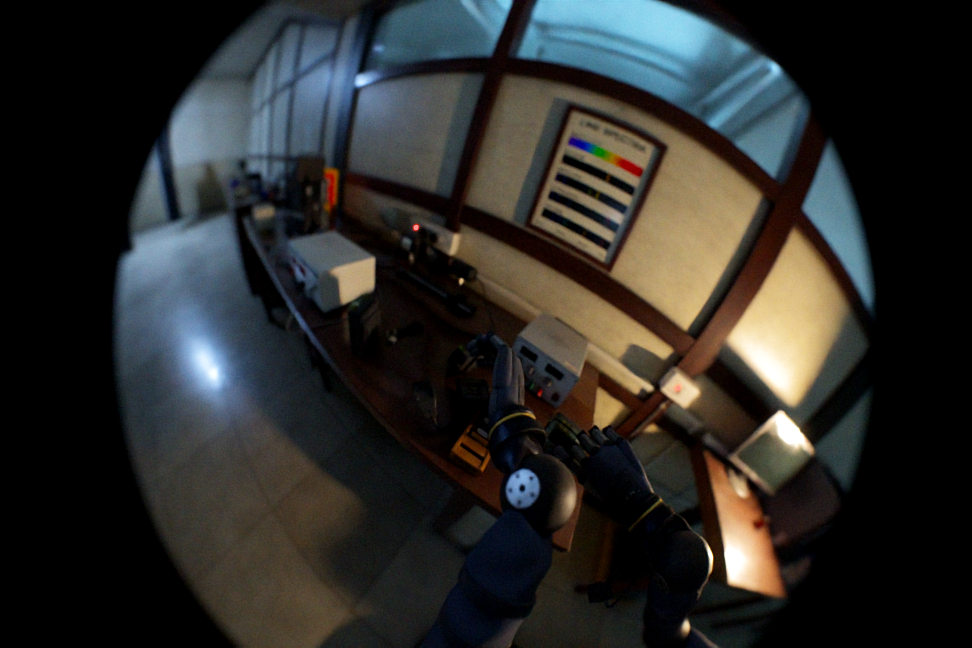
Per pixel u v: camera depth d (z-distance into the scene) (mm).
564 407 594
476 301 879
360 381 437
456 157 761
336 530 674
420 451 380
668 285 601
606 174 556
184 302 889
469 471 379
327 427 1017
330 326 513
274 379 1033
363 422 1144
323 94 886
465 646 83
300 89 958
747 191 338
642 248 603
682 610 103
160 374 481
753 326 463
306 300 544
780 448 355
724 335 522
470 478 371
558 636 555
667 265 579
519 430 198
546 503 142
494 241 850
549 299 841
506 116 608
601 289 709
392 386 462
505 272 883
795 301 335
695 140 367
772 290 385
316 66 777
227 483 503
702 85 649
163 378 489
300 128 1148
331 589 477
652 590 140
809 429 344
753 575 207
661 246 567
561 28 804
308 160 697
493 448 203
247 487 561
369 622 442
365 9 462
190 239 1425
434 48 1578
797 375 377
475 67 533
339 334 507
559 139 565
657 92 1216
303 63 815
